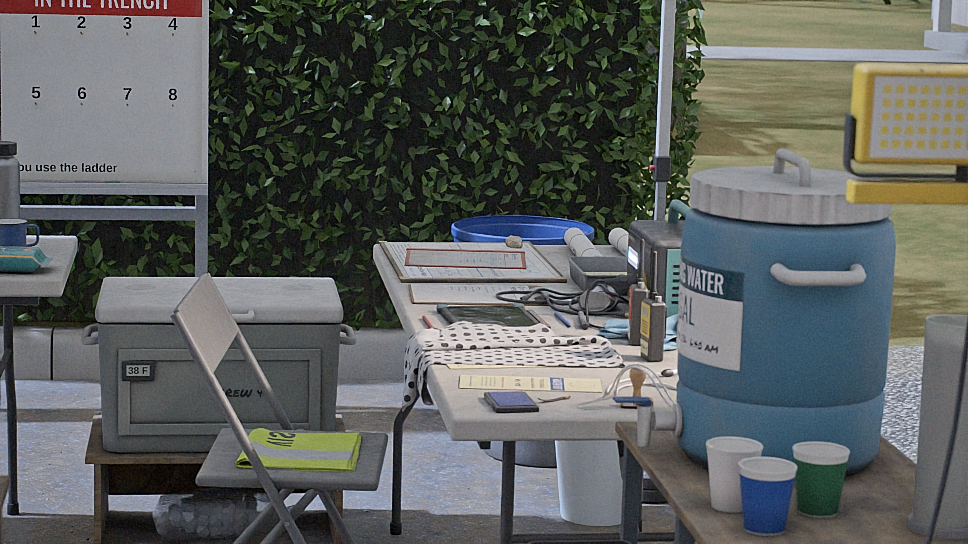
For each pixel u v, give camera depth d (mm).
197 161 6660
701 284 3207
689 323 3245
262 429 4694
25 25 6518
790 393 3159
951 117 2352
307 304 5241
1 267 4984
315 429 5286
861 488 3179
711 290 3190
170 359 5208
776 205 3128
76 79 6567
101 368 5219
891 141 2350
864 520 3018
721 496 3033
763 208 3135
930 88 2341
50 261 5040
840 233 3131
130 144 6624
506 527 3984
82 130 6598
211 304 4610
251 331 5225
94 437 5396
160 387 5227
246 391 5254
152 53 6582
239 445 4624
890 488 3184
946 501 2940
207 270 6742
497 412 3812
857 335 3170
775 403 3166
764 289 3138
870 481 3219
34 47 6534
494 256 5334
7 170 5367
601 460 5584
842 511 3059
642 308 4274
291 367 5258
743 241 3145
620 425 3512
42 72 6550
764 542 2903
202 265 6734
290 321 5231
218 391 4325
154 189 6550
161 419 5245
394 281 5036
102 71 6573
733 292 3162
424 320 4578
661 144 5757
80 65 6561
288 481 4383
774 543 2900
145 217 6686
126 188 6539
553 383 4042
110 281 5464
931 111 2348
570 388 4005
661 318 4239
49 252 5291
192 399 5244
